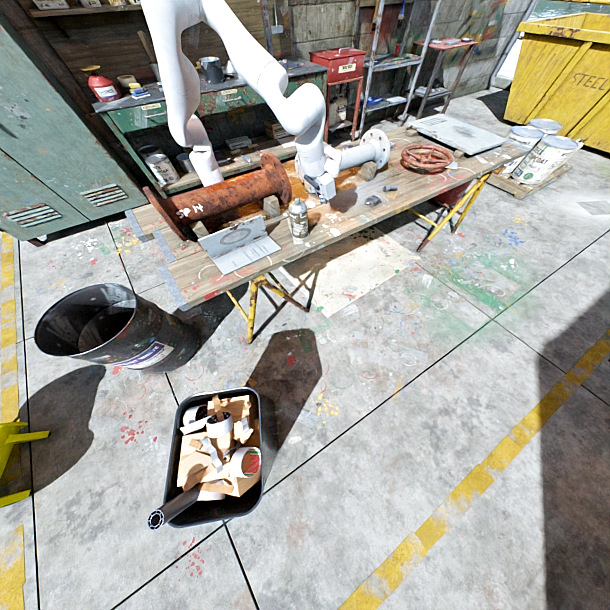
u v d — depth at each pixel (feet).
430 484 3.382
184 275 2.597
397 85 9.933
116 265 5.814
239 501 2.323
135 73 5.634
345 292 5.312
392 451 3.609
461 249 6.067
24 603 2.777
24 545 3.051
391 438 3.706
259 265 2.676
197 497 2.224
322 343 4.610
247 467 2.370
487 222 6.679
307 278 5.547
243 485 2.267
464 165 3.922
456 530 3.111
